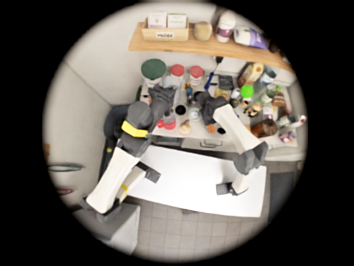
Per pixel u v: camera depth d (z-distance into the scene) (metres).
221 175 0.706
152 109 0.354
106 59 0.823
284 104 0.777
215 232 1.348
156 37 0.484
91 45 0.687
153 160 0.734
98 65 0.885
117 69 0.931
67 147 0.969
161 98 0.352
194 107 0.815
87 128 1.226
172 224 1.386
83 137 1.174
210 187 0.689
